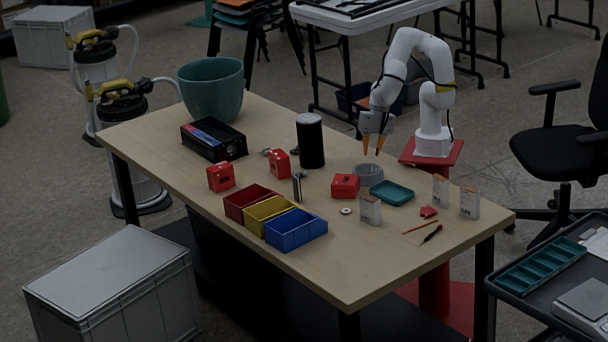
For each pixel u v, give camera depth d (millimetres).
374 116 3188
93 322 3277
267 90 6216
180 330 3676
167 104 6149
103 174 5242
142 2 8648
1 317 3977
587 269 2473
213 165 3307
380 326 3358
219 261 3872
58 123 6026
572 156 3828
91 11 7133
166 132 3844
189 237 4077
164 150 3679
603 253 2530
